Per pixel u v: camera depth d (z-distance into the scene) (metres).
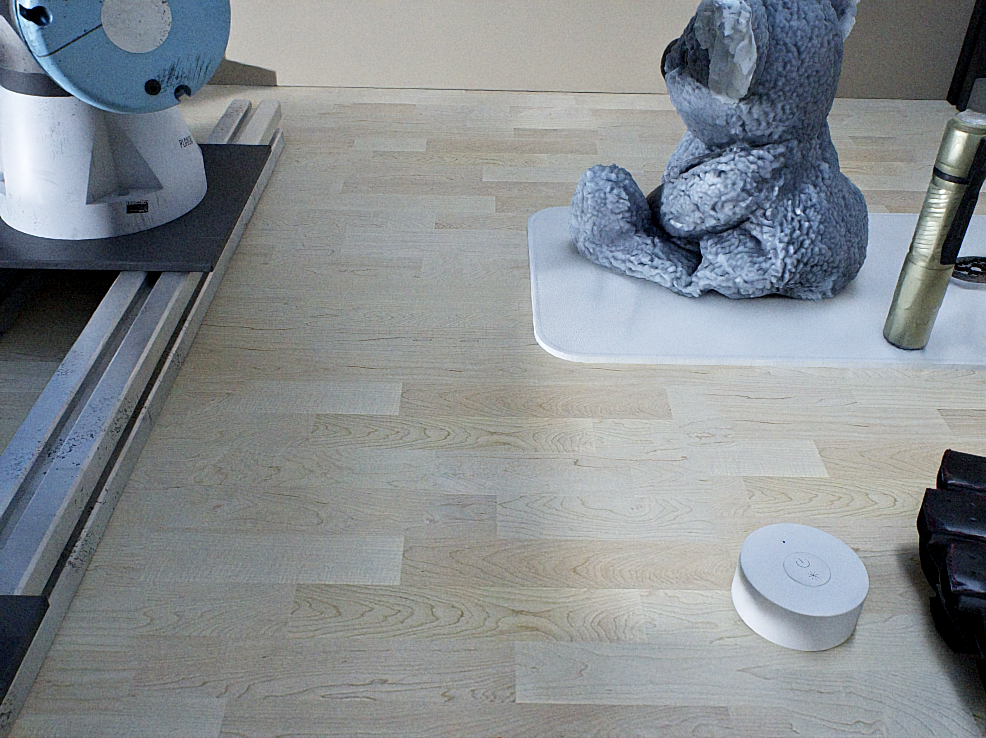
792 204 0.571
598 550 0.430
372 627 0.392
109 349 0.495
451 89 0.941
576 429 0.502
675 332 0.575
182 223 0.587
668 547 0.433
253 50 0.919
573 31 0.907
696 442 0.495
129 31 0.414
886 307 0.604
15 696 0.350
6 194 0.563
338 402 0.517
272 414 0.507
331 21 0.903
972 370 0.555
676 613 0.401
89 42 0.408
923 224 0.525
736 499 0.460
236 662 0.376
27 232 0.571
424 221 0.700
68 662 0.375
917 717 0.362
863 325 0.586
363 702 0.362
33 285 0.598
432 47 0.916
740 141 0.574
